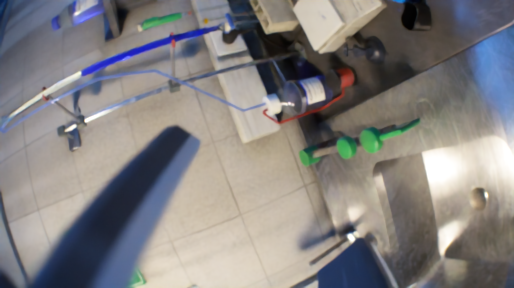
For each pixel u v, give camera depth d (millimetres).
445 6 247
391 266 583
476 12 194
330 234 728
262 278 653
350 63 530
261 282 650
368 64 479
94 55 613
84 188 559
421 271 601
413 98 399
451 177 560
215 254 632
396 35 378
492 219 407
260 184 694
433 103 357
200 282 607
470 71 256
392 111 463
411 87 395
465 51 251
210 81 701
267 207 690
